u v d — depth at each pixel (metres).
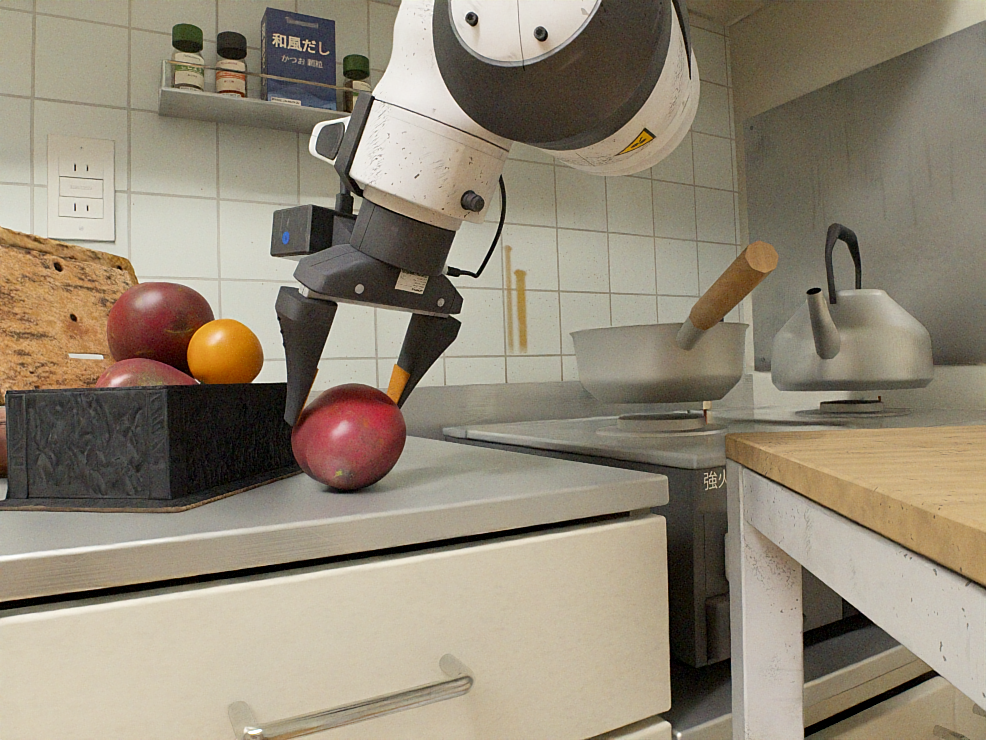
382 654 0.359
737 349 0.678
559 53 0.256
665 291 1.187
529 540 0.405
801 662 0.407
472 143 0.382
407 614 0.366
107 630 0.299
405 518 0.367
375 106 0.388
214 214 0.841
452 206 0.392
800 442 0.375
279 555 0.335
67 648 0.291
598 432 0.726
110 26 0.790
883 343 0.798
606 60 0.260
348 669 0.350
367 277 0.405
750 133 1.252
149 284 0.479
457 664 0.362
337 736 0.346
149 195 0.807
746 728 0.410
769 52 1.212
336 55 0.921
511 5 0.257
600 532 0.429
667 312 1.188
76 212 0.765
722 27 1.280
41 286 0.464
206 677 0.317
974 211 0.916
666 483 0.454
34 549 0.291
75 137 0.766
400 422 0.441
